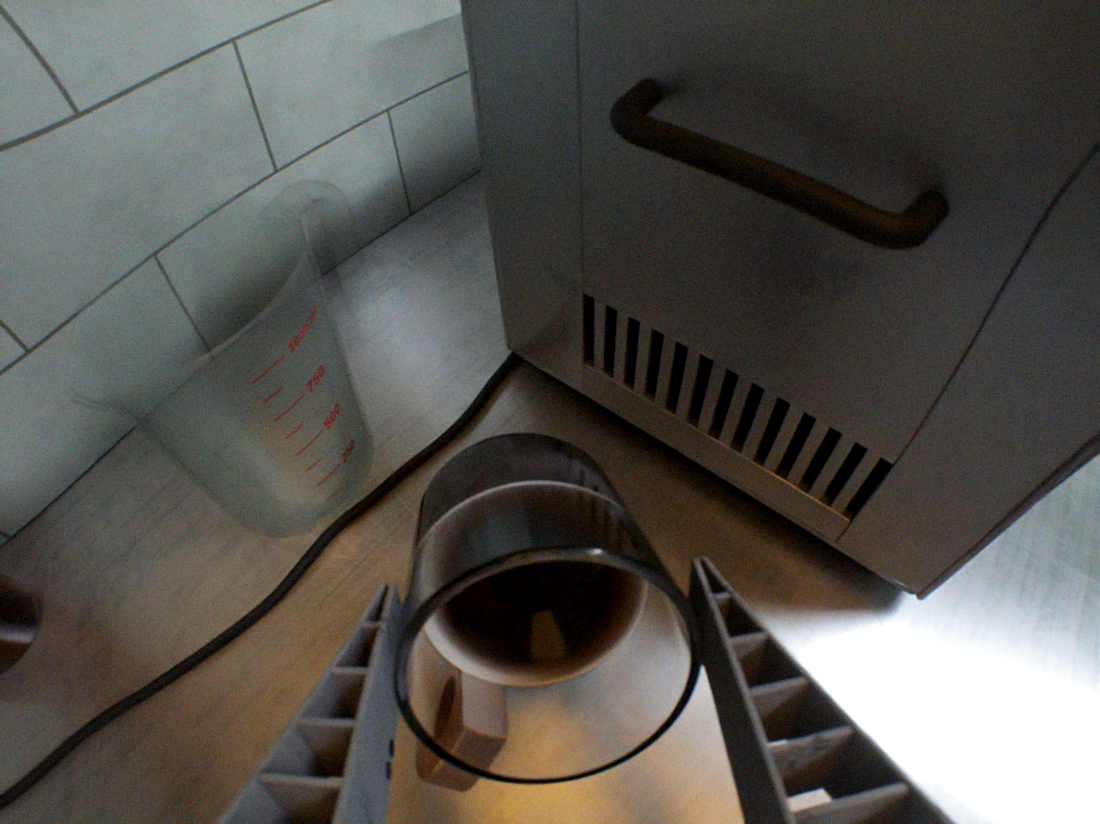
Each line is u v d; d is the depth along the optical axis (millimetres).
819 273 188
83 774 226
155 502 326
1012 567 267
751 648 129
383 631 140
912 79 123
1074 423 145
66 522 317
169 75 268
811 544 292
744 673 133
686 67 169
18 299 259
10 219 239
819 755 101
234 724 245
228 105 309
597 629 192
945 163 131
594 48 185
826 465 246
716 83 166
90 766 228
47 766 224
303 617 282
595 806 221
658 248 232
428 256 452
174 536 311
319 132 375
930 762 213
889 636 255
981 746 214
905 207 149
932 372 177
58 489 327
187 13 257
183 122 291
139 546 307
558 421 350
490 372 376
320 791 99
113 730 238
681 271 232
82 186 261
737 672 118
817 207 139
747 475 288
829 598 273
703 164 154
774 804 89
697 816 214
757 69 153
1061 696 223
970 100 116
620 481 323
